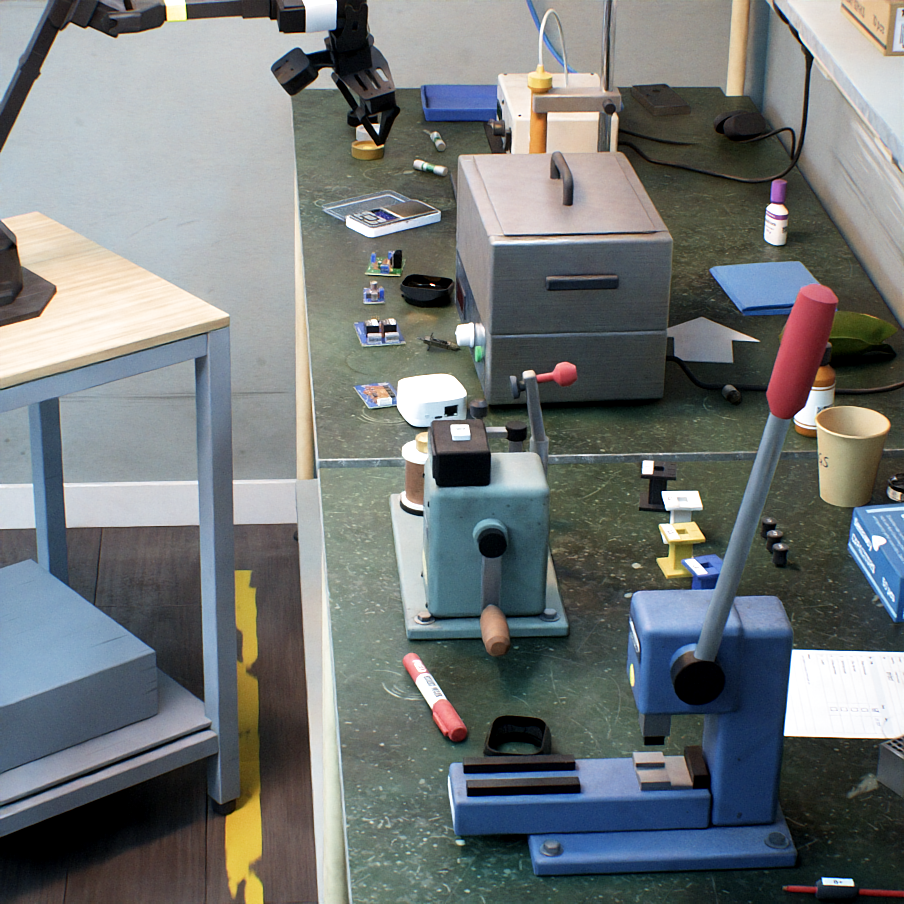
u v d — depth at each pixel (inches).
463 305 111.62
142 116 150.08
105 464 160.14
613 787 75.63
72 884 125.12
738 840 75.43
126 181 151.82
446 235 125.70
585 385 105.46
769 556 94.04
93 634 128.86
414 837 76.39
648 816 75.49
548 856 74.48
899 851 76.09
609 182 108.92
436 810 77.78
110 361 115.47
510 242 102.27
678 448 102.78
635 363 105.28
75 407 158.20
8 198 151.68
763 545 94.86
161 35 147.96
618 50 150.67
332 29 116.60
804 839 76.63
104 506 160.95
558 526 96.03
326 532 95.21
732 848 75.03
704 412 106.18
